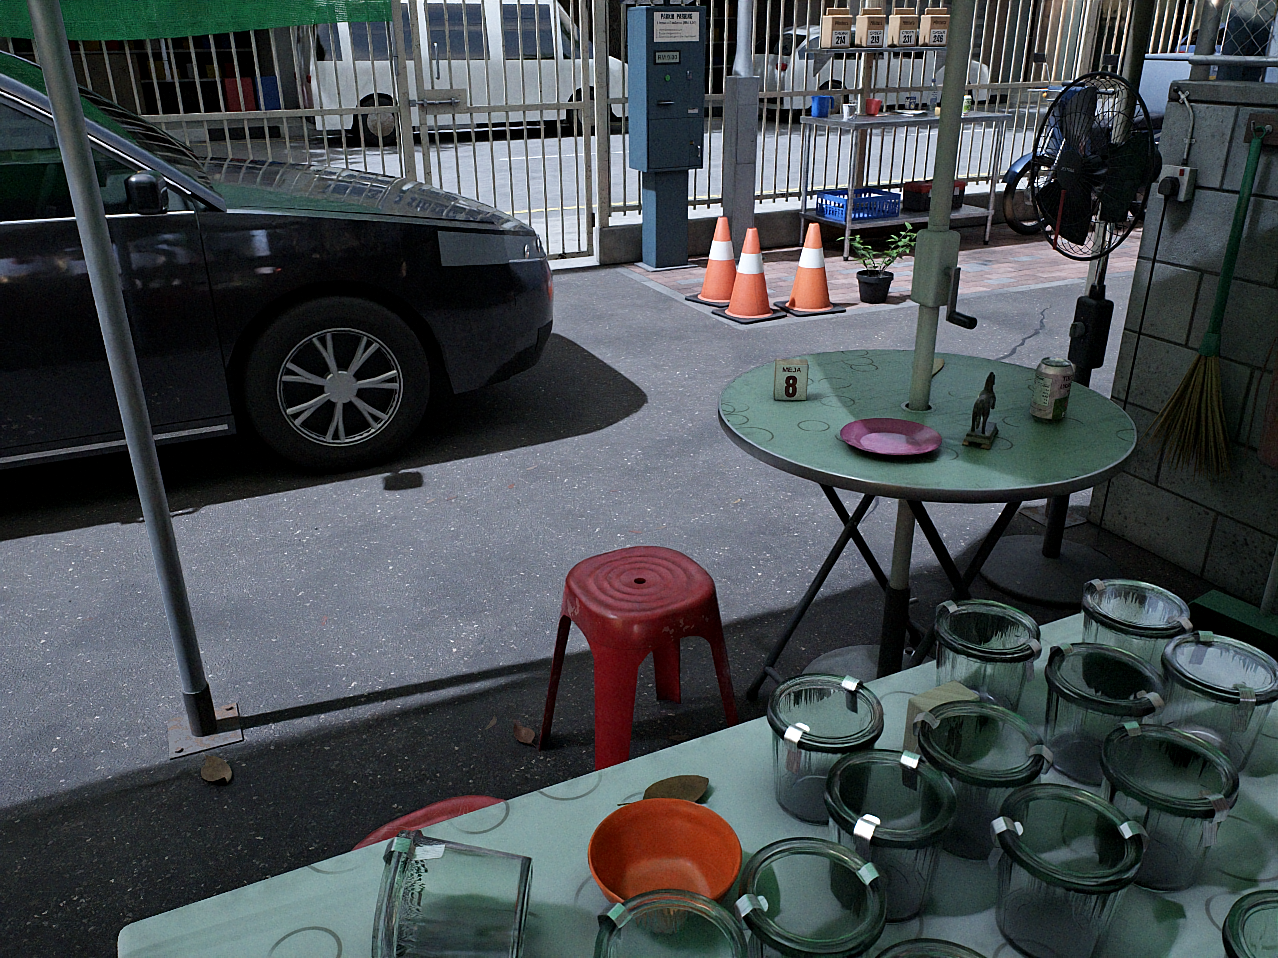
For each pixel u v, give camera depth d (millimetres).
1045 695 1155
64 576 2939
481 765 2170
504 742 2240
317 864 931
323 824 2013
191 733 2269
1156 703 961
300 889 903
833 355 2354
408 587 2863
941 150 1820
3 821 2028
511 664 2514
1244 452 2607
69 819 2031
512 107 6138
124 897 1847
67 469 3659
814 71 6878
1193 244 2710
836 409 2022
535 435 3928
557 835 961
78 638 2636
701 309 5660
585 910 879
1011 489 1670
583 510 3311
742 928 742
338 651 2573
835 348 4955
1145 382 2921
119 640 2626
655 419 4077
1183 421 2763
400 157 5983
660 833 919
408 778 2134
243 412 4191
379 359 3568
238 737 2255
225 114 5511
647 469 3617
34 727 2300
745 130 6541
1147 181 2250
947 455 1801
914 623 2517
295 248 3255
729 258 5714
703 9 6038
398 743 2239
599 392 4385
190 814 2041
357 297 3426
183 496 3438
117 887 1869
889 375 2216
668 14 5957
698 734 2259
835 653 2444
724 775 1036
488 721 2308
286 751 2218
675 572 2021
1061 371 1897
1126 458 1790
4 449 3123
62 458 3214
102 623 2702
